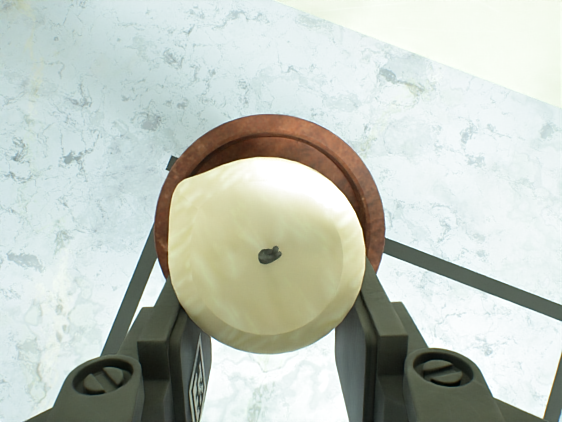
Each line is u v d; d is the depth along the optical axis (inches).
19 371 17.66
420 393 2.77
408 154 19.32
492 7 15.50
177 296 3.60
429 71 19.75
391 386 3.16
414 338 3.72
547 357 18.71
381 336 3.19
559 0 14.19
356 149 19.23
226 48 19.41
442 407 2.65
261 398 17.99
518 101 19.80
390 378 3.25
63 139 18.68
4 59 18.90
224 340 3.58
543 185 19.46
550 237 19.24
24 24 19.10
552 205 19.39
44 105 18.78
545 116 19.79
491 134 19.59
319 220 3.51
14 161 18.49
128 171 18.67
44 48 19.03
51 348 17.81
